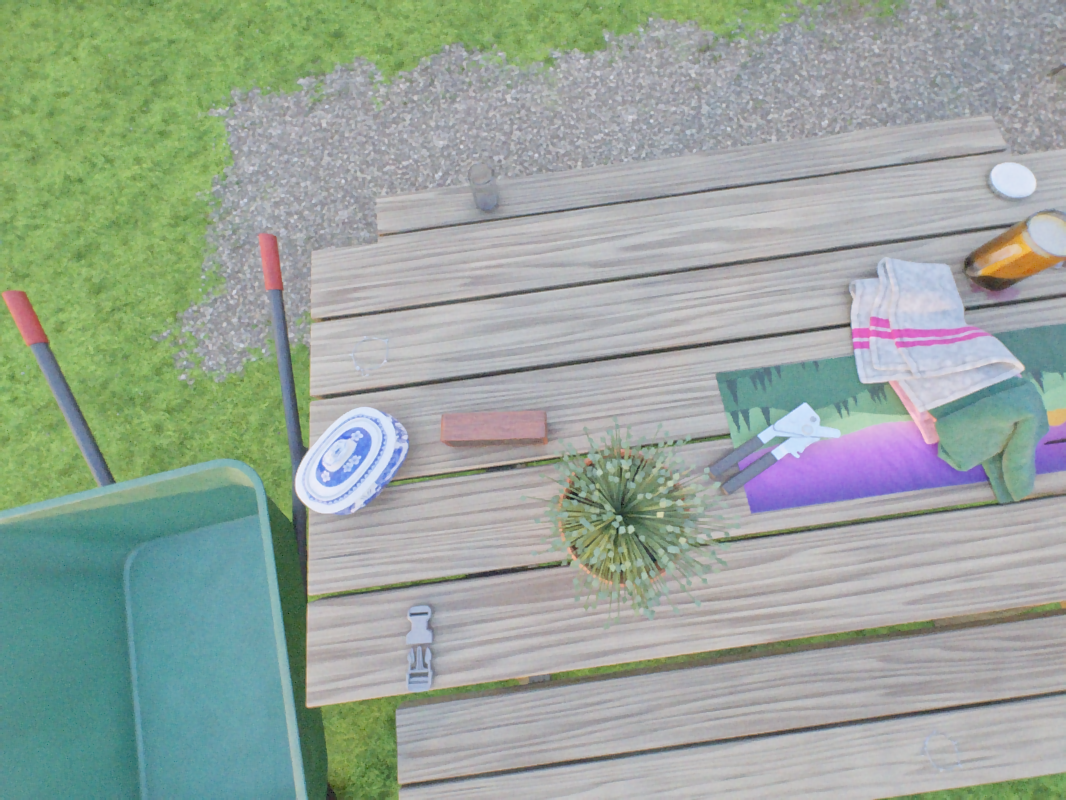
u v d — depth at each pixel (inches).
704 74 69.28
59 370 38.15
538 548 23.38
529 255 28.11
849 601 22.19
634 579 17.18
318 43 73.70
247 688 35.89
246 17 75.87
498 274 27.82
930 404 23.43
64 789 31.07
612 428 24.97
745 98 67.76
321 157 67.35
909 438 24.26
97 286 61.98
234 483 32.24
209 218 65.03
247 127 69.00
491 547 23.47
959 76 67.57
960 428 22.53
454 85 70.32
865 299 25.83
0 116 71.65
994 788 43.84
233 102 70.15
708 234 28.10
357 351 26.73
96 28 76.32
